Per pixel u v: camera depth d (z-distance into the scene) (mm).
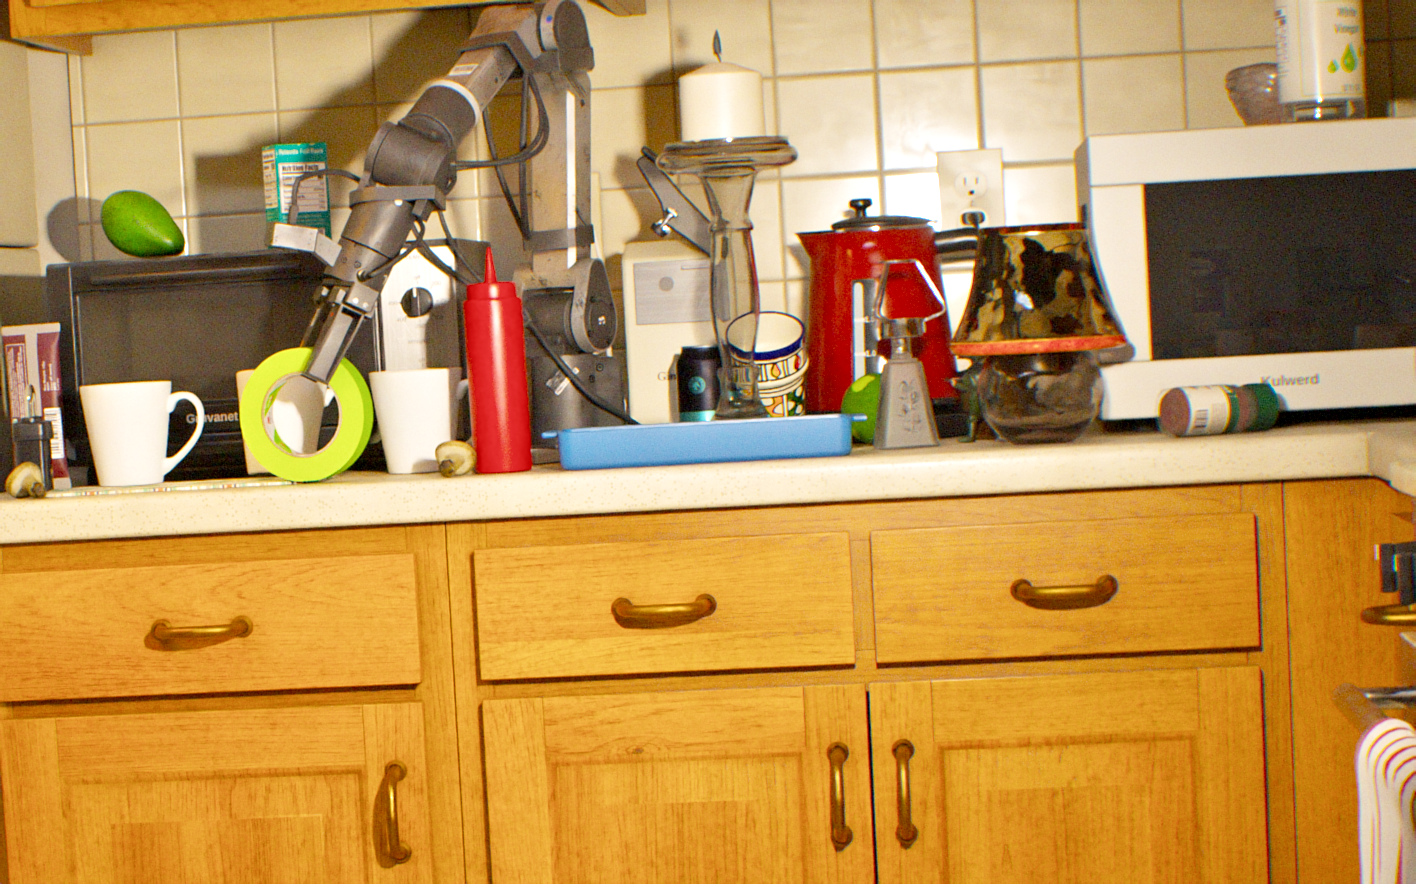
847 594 3299
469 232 3949
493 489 3337
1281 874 3278
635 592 3329
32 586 3419
